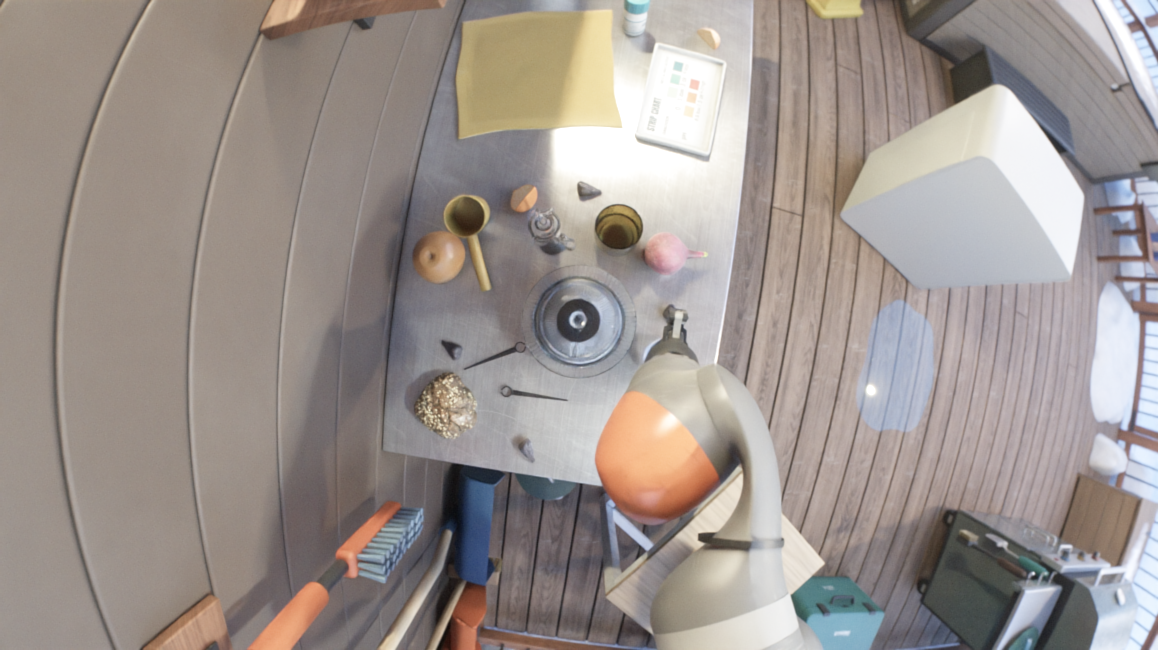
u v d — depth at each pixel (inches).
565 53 24.78
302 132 14.48
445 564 57.51
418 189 27.67
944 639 77.82
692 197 27.56
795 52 51.23
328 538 25.19
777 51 51.49
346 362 24.77
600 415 31.31
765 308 62.72
